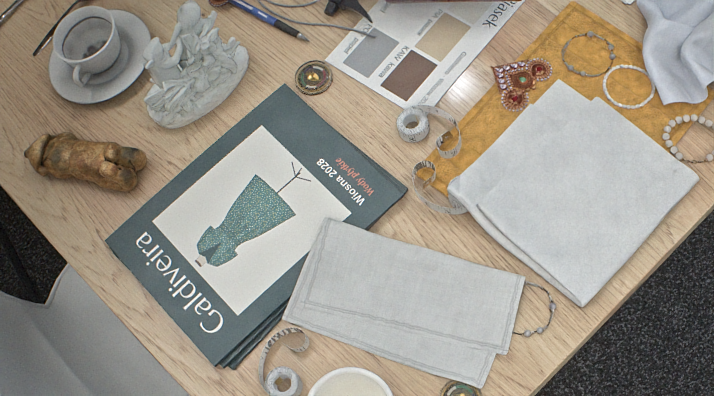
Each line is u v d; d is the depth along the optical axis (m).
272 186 1.101
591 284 1.069
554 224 1.092
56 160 1.092
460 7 1.177
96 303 1.374
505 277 1.075
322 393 1.009
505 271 1.079
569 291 1.066
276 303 1.065
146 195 1.118
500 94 1.134
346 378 1.013
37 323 1.280
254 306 1.064
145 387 1.339
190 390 1.055
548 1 1.180
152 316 1.078
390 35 1.167
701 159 1.121
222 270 1.075
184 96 1.093
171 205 1.097
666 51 1.125
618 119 1.128
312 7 1.182
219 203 1.097
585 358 1.822
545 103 1.136
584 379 1.812
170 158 1.130
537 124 1.127
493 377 1.056
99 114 1.148
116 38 1.115
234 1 1.177
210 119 1.143
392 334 1.068
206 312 1.063
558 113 1.132
